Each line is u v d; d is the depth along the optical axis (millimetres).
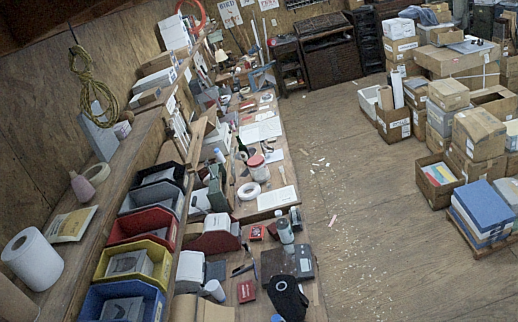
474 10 3871
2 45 727
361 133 3751
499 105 2591
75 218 727
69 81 1097
